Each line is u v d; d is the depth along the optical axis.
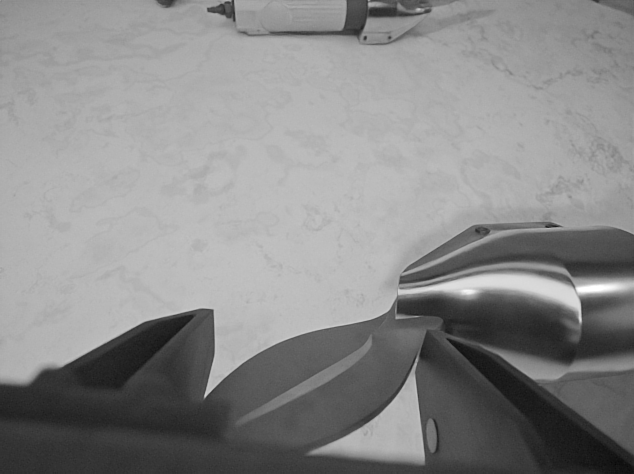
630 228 0.332
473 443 0.062
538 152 0.370
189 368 0.074
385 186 0.316
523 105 0.410
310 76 0.382
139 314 0.230
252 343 0.231
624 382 0.250
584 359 0.100
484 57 0.452
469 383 0.066
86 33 0.367
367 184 0.314
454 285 0.105
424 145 0.351
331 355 0.094
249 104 0.346
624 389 0.246
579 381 0.246
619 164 0.379
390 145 0.344
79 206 0.264
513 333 0.103
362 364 0.088
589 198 0.345
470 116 0.385
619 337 0.099
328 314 0.248
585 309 0.097
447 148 0.353
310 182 0.307
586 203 0.341
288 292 0.252
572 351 0.099
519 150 0.367
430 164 0.338
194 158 0.302
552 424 0.068
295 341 0.100
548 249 0.106
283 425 0.071
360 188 0.311
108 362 0.070
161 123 0.318
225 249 0.263
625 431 0.232
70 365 0.066
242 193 0.291
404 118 0.368
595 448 0.062
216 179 0.294
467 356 0.082
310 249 0.273
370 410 0.075
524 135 0.381
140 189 0.279
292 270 0.261
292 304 0.248
